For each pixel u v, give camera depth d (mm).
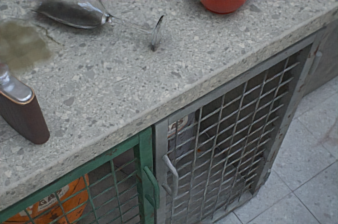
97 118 700
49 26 795
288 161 1626
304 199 1553
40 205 1156
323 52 1553
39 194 708
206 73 745
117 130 698
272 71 1114
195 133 1636
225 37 785
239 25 799
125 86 731
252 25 799
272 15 811
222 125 1497
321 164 1621
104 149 716
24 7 818
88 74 743
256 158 1404
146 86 731
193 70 748
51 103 713
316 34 877
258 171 1364
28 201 704
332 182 1585
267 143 1238
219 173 1557
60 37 783
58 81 735
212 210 1489
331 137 1677
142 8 819
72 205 1283
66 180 725
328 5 825
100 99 718
